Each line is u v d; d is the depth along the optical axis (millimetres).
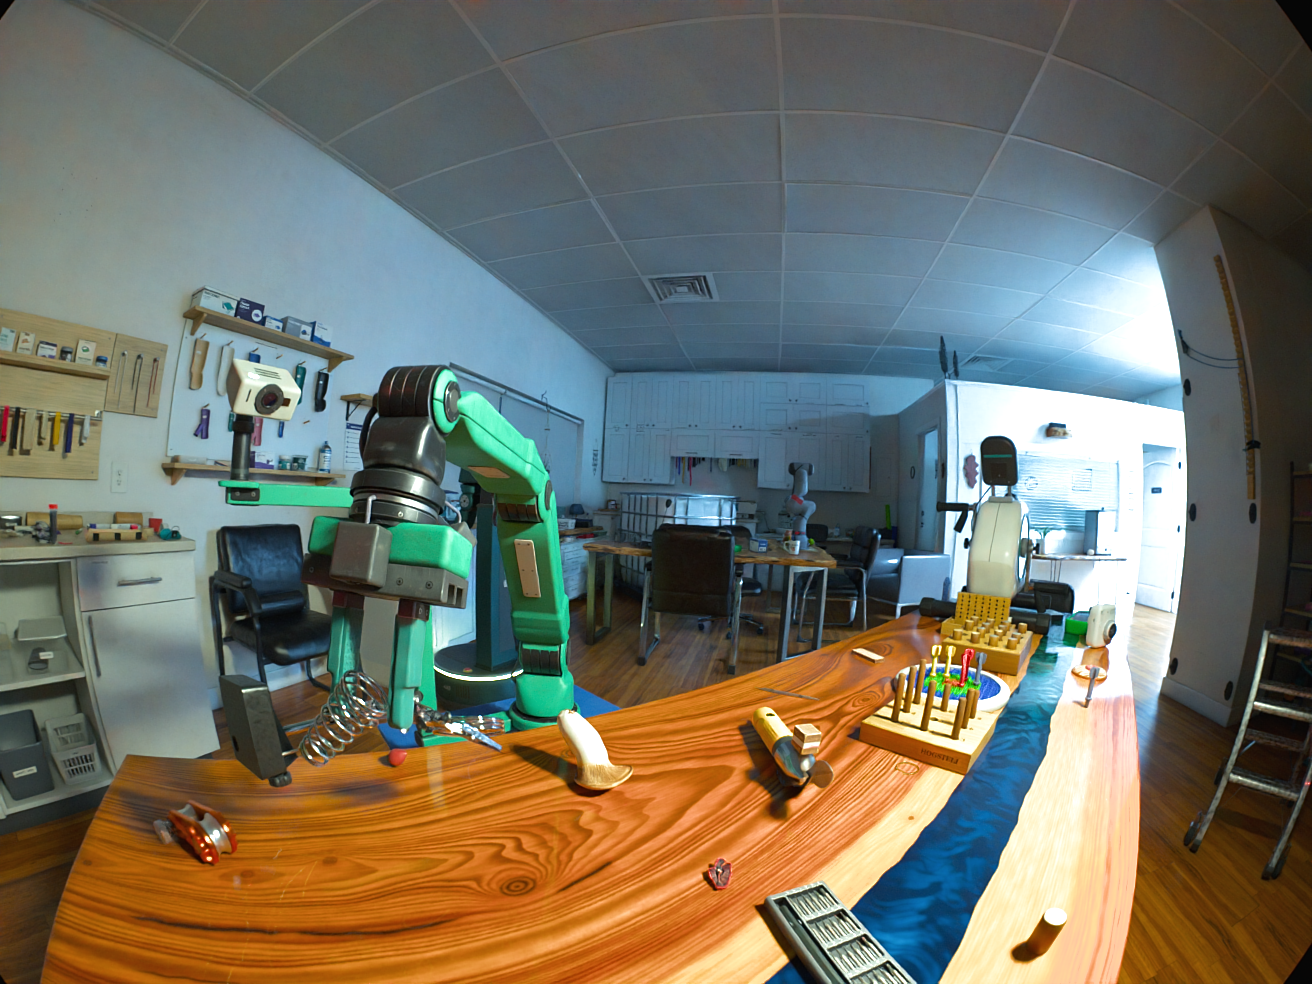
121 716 776
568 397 5626
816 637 3322
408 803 428
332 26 1035
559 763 570
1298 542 845
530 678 820
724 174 2382
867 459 5892
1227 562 1270
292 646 1586
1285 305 805
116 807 208
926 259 2950
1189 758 974
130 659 859
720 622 4342
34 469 711
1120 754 408
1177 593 3275
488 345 3904
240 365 437
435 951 235
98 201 743
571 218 2942
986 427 4107
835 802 476
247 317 1609
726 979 235
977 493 4133
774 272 3601
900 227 2612
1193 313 1450
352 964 194
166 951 106
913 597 3818
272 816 329
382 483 274
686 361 6435
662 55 1499
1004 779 452
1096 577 3685
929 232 2581
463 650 2396
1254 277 923
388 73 1431
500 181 2473
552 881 346
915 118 1606
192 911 161
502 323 4084
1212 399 1398
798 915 288
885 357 5390
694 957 260
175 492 1426
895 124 1695
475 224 2959
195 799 295
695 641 3707
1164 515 3646
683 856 394
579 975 237
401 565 269
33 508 717
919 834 387
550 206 2778
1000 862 304
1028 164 1616
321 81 1346
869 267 3263
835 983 208
